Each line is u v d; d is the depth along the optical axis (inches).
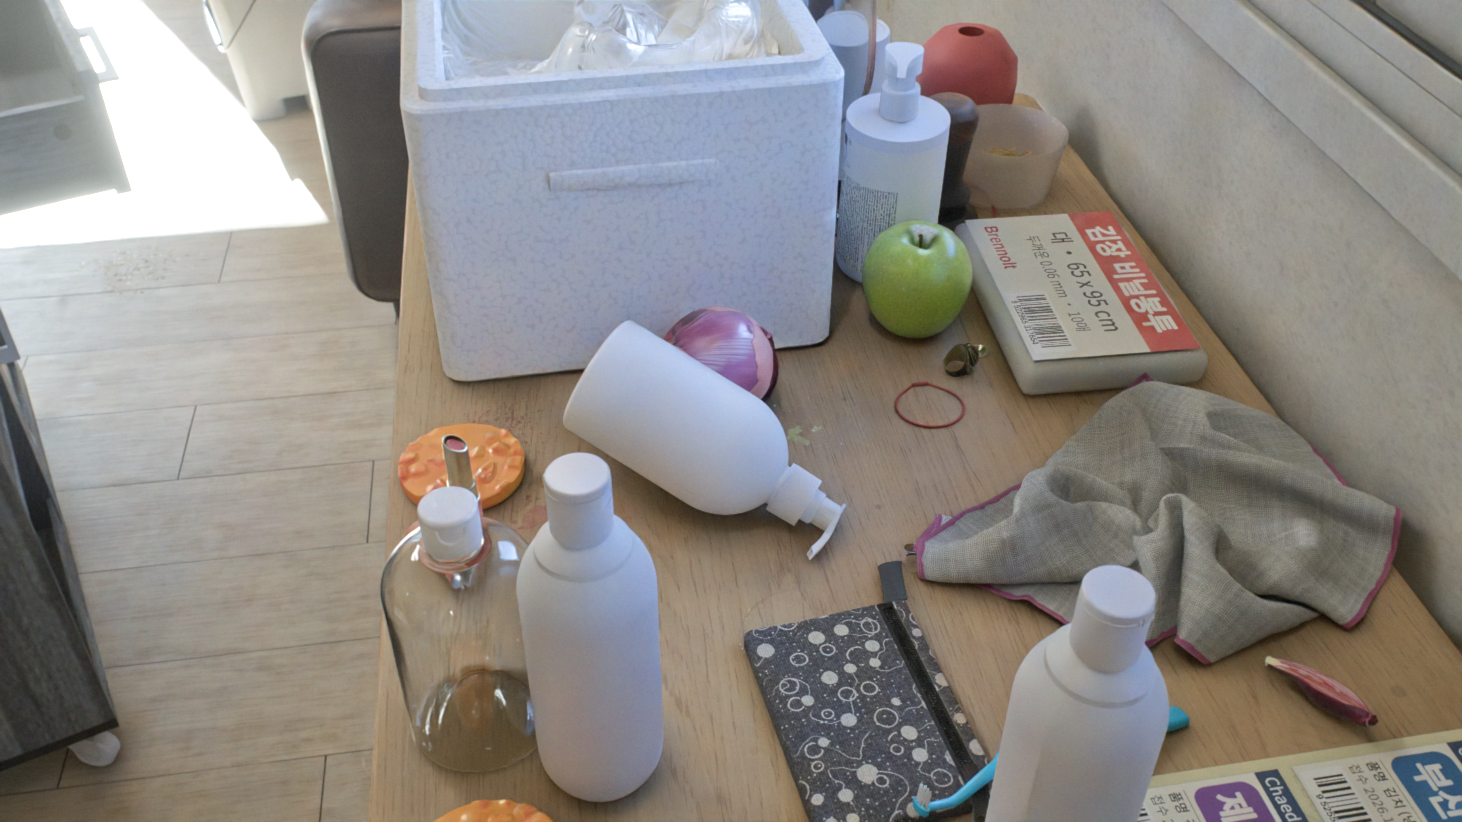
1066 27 49.81
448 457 29.81
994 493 33.58
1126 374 36.43
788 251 36.16
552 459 34.55
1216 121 39.53
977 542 30.64
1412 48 30.48
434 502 24.25
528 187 33.55
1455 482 30.43
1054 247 40.48
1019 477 34.06
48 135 46.35
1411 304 31.38
